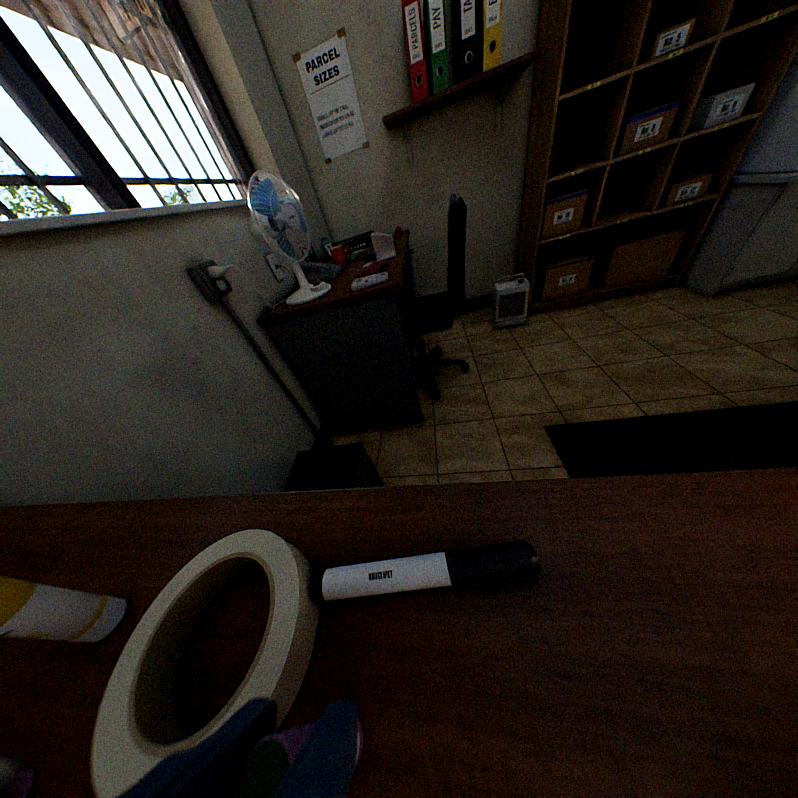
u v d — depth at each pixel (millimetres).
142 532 235
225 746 70
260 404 960
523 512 161
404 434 1309
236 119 1190
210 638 155
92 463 493
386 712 114
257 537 171
